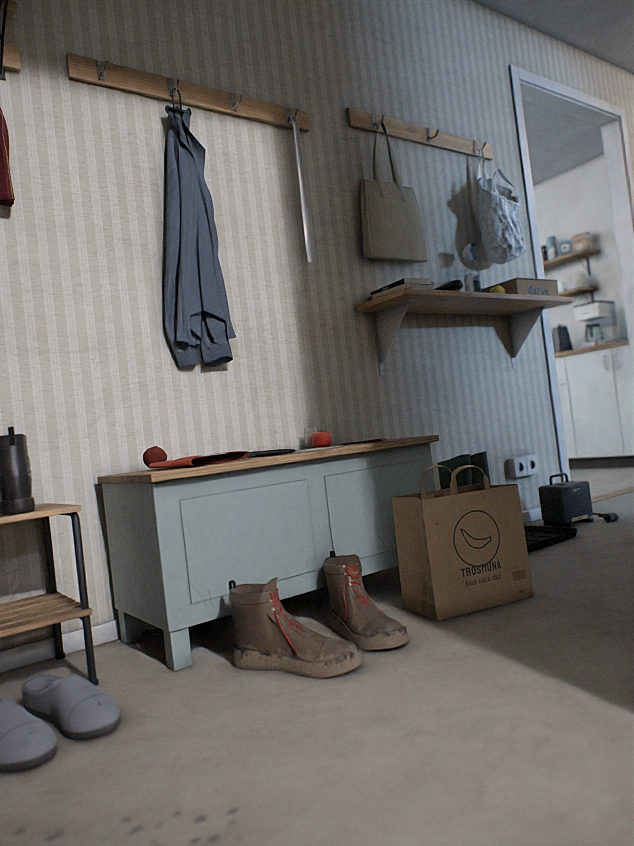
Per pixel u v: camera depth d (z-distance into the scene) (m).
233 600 1.411
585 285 5.018
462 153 2.805
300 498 1.671
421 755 0.953
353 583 1.564
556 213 5.330
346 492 1.761
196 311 1.903
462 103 2.846
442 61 2.792
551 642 1.349
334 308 2.315
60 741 1.149
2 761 1.053
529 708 1.062
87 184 1.830
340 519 1.741
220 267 1.971
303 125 2.287
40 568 1.666
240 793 0.908
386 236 2.395
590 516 2.676
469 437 2.674
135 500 1.543
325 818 0.825
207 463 1.652
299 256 2.245
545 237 5.430
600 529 2.484
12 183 1.712
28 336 1.700
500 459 2.777
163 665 1.495
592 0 3.054
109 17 1.914
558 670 1.202
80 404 1.763
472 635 1.450
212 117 2.090
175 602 1.453
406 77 2.648
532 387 2.955
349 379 2.326
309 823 0.818
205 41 2.101
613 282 4.986
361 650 1.438
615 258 4.958
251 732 1.095
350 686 1.242
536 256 3.046
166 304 1.888
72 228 1.794
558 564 2.010
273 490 1.626
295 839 0.789
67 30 1.836
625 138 3.651
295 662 1.338
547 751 0.923
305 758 0.985
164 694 1.314
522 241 2.729
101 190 1.852
